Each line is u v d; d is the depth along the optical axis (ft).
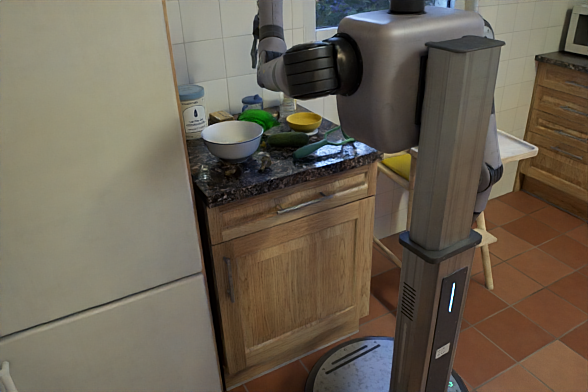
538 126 9.303
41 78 3.149
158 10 3.333
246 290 5.164
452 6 7.685
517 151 5.990
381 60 2.882
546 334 6.590
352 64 3.002
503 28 8.106
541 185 9.813
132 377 4.587
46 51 3.096
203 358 4.936
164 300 4.393
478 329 6.744
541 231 8.869
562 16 8.730
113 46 3.289
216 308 5.205
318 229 5.284
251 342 5.539
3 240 3.462
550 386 5.816
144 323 4.392
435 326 3.658
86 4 3.096
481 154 3.154
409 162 7.116
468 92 2.833
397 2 3.097
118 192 3.748
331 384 4.984
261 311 5.390
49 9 3.002
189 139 5.558
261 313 5.403
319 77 2.925
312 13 6.510
